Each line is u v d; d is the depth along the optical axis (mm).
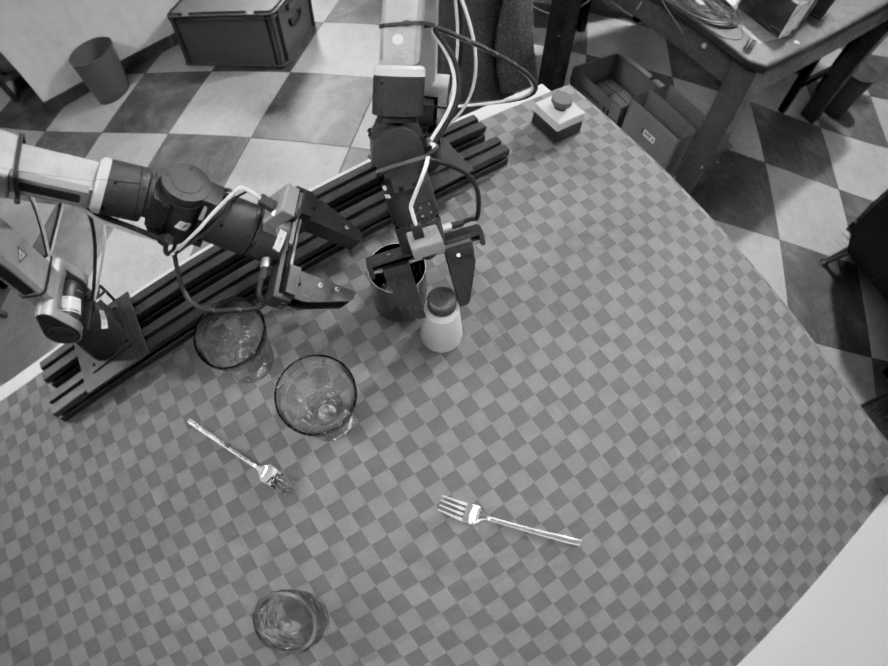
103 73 1973
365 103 2054
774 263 1768
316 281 582
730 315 808
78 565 628
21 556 627
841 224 1867
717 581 636
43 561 626
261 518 677
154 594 622
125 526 660
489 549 666
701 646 597
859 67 2014
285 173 1900
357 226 822
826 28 1271
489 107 992
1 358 1582
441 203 888
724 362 774
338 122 2009
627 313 807
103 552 640
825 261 1757
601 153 943
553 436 729
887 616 468
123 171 447
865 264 1576
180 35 2038
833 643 485
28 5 1761
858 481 685
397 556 661
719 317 806
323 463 711
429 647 611
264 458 712
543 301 814
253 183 1883
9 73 2144
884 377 1575
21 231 1826
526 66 1669
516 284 825
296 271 561
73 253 1771
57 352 728
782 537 656
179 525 667
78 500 670
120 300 760
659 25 1389
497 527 678
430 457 717
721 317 806
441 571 654
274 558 655
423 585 646
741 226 1832
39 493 670
